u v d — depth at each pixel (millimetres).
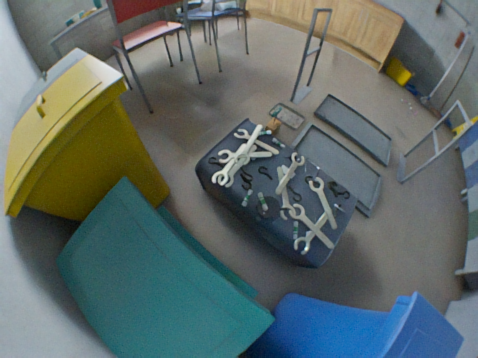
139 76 1281
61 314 142
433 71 1008
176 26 768
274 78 1202
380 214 728
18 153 185
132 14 490
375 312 158
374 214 730
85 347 123
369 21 1059
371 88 1260
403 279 543
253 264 656
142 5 481
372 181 790
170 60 1252
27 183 174
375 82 1333
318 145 890
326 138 913
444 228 623
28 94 345
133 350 168
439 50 718
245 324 211
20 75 394
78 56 395
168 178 830
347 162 843
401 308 101
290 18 1708
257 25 1876
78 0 691
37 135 201
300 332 278
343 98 1134
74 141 258
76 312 183
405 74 1243
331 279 607
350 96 1155
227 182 564
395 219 707
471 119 721
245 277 632
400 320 88
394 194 775
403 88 1397
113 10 409
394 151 918
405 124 1064
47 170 222
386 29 976
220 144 627
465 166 712
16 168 167
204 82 1175
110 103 288
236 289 257
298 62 1352
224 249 685
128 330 188
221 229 723
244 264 657
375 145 916
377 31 1083
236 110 1032
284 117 1006
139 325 197
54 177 246
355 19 1164
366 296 544
